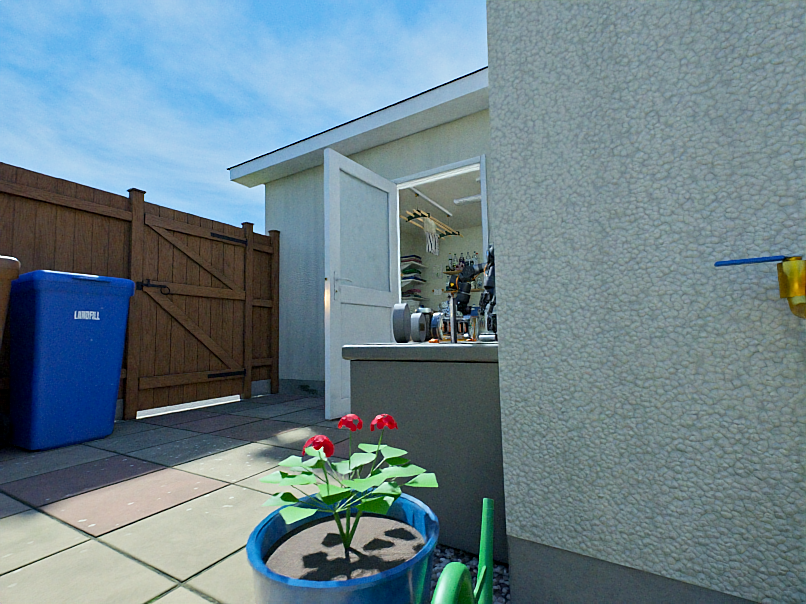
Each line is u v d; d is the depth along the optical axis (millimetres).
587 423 740
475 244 6467
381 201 3324
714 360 649
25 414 2129
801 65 620
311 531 709
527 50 845
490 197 3031
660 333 689
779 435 606
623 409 711
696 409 658
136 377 2966
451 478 1034
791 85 624
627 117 737
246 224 3915
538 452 783
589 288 752
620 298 724
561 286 778
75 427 2226
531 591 780
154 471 1739
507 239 841
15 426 2198
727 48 668
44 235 2596
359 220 3067
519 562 794
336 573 581
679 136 693
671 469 671
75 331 2220
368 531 701
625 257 724
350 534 653
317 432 2362
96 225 2845
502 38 876
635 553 691
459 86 2921
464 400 1027
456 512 1021
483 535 703
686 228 679
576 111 785
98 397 2316
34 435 2087
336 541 669
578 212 771
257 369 3975
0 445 2186
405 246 6794
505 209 848
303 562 611
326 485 613
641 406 697
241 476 1636
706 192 669
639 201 718
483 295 1738
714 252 658
